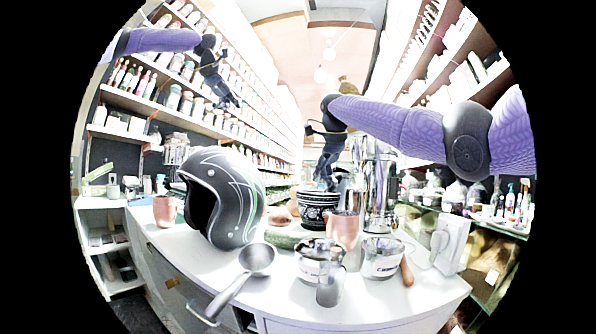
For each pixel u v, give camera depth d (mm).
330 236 349
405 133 148
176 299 349
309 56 2105
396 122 160
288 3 1038
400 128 156
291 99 3500
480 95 244
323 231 514
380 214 489
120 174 445
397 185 462
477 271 162
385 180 489
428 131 116
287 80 2928
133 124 420
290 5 1081
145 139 537
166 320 293
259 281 210
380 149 492
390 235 441
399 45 917
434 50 523
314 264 202
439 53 517
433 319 82
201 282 167
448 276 139
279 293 185
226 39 1020
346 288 200
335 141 331
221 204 266
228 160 303
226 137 1527
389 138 183
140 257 324
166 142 841
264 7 1074
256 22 1335
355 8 1271
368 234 471
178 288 192
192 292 176
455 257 140
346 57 2014
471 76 246
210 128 1182
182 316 321
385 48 1301
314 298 178
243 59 1453
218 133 1353
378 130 195
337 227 338
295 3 1043
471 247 320
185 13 332
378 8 1105
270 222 552
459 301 69
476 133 57
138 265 325
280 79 2885
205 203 408
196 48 181
